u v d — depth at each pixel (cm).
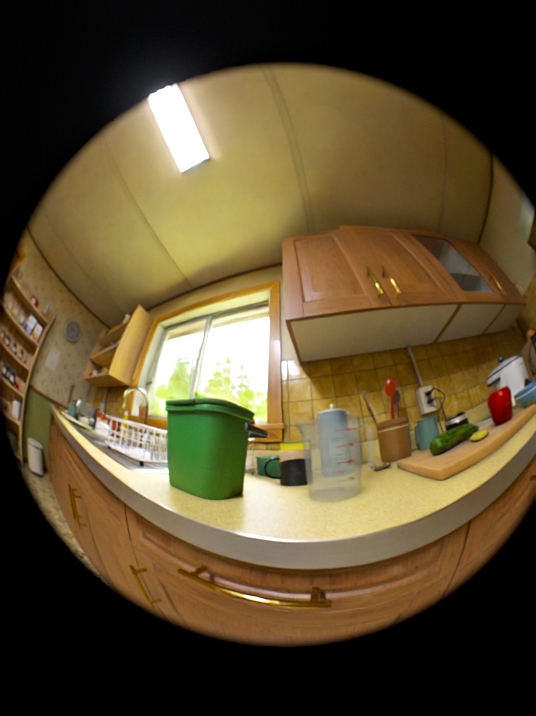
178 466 24.6
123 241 88.1
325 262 74.0
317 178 74.7
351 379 78.9
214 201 84.8
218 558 11.6
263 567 10.6
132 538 11.6
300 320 61.8
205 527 11.7
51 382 71.2
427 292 53.7
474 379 58.1
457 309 51.8
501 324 54.6
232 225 103.8
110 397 114.9
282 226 107.9
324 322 62.8
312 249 82.3
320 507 19.3
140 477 21.7
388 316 59.3
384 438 50.8
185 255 119.4
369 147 47.2
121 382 107.1
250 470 51.0
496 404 17.9
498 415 16.9
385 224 98.5
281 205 93.2
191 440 26.0
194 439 25.9
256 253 127.4
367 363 80.7
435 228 87.6
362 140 43.6
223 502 20.8
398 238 76.3
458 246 66.0
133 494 14.0
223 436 26.8
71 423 41.4
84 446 21.4
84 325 132.5
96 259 88.6
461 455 15.8
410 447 45.5
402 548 6.8
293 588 8.0
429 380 67.7
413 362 72.6
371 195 80.1
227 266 135.7
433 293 52.8
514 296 37.0
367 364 80.4
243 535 11.0
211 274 140.9
